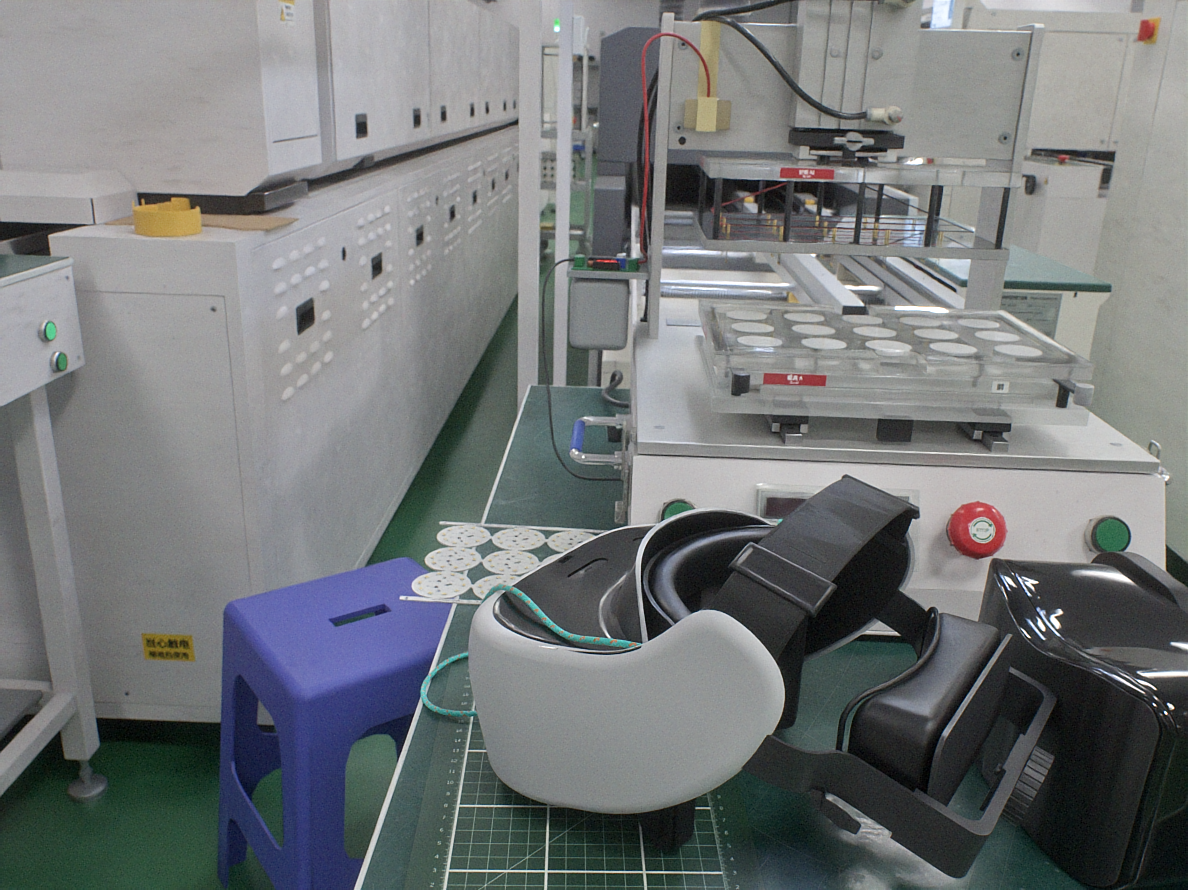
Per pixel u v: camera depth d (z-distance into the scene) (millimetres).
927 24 5069
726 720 465
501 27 4524
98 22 1647
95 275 1507
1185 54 2506
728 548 588
